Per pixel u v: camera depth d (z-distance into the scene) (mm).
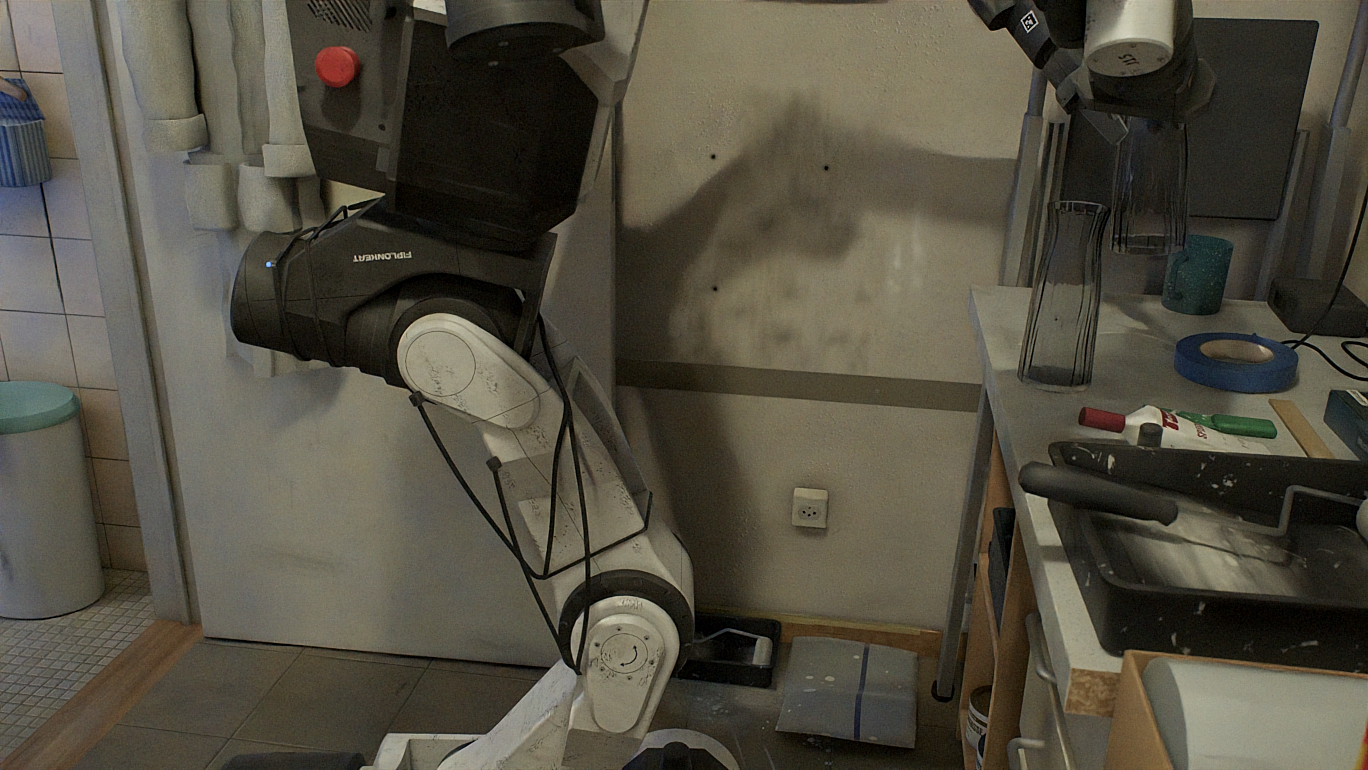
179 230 1909
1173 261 1539
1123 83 987
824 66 1854
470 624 2114
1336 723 622
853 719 1900
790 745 1945
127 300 2028
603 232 1818
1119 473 1005
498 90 947
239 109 1674
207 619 2185
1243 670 665
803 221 1948
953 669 1958
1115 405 1255
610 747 1234
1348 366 1389
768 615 2216
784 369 2047
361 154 994
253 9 1626
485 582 2077
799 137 1900
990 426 1788
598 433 1232
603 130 1016
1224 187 1620
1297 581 883
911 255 1939
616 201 1988
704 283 2015
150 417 2092
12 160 2038
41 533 2200
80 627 2239
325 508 2065
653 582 1175
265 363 1812
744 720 2006
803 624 2211
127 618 2271
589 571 1107
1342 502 989
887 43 1827
